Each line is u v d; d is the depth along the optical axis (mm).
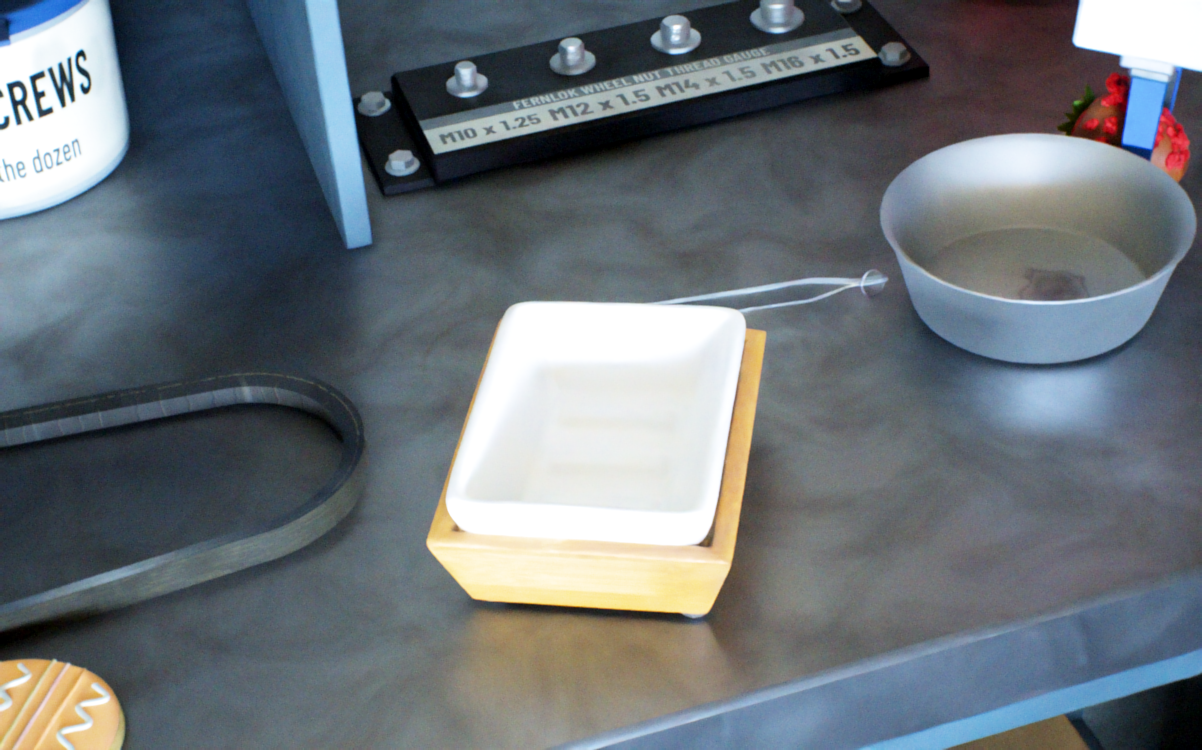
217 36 1042
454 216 895
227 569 722
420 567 719
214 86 1001
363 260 873
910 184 827
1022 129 919
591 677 672
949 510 723
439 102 945
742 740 670
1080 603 685
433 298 847
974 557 704
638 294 839
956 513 722
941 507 725
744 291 829
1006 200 849
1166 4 766
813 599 693
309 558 727
